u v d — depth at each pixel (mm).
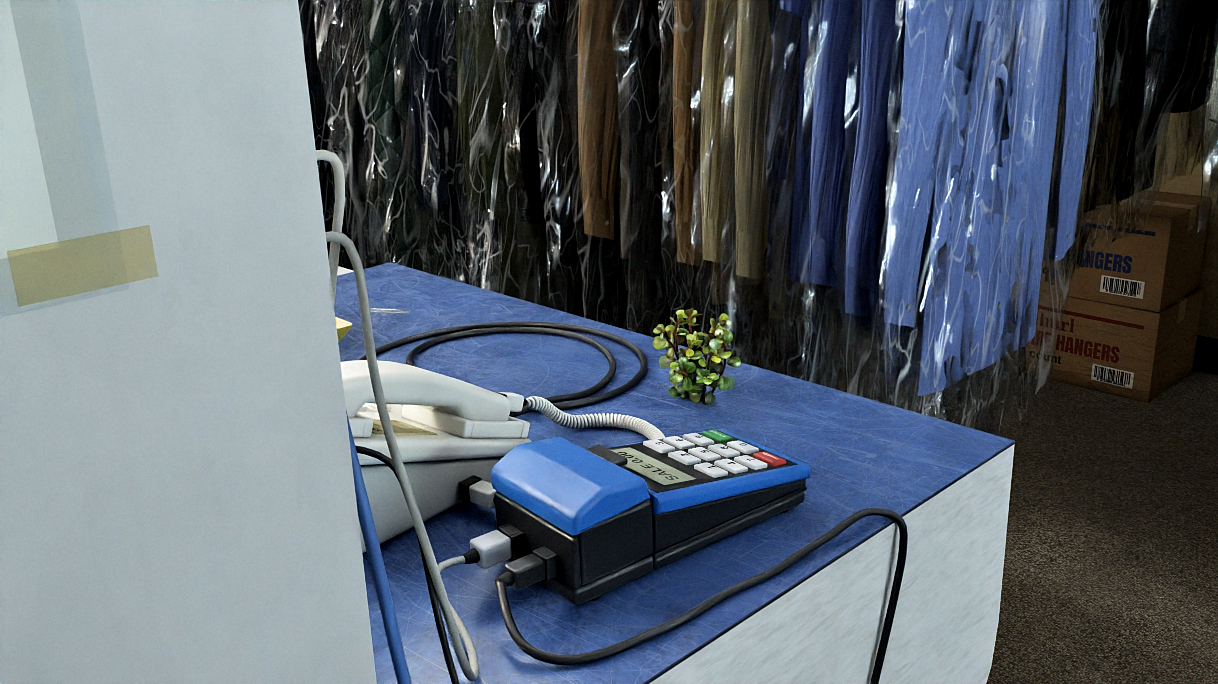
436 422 767
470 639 609
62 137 327
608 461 669
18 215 322
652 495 657
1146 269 3010
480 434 763
